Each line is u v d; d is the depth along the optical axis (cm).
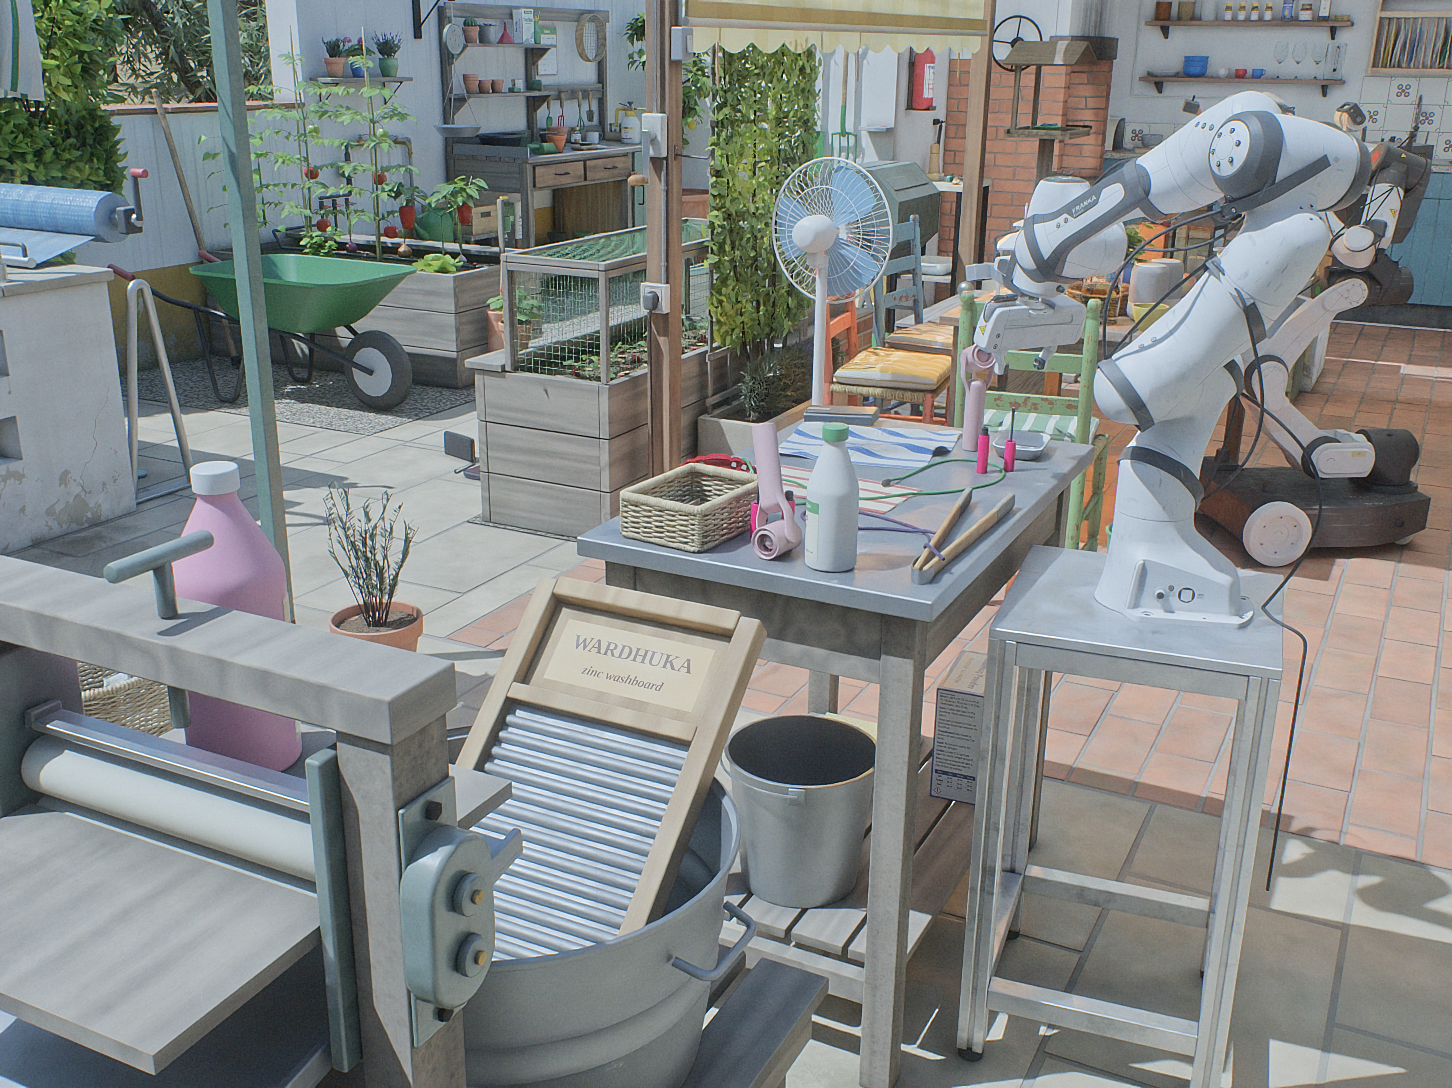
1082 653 200.0
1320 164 180.5
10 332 431.2
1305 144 179.8
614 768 162.4
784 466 247.2
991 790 211.9
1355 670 373.1
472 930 101.2
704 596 208.4
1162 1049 230.8
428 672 96.4
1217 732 338.0
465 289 651.3
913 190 678.6
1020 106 774.9
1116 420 198.3
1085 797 307.7
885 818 205.0
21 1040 109.3
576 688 170.0
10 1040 109.4
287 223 754.8
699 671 166.1
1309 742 334.1
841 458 194.5
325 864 98.4
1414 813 303.8
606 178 915.4
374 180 685.0
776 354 500.3
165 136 669.3
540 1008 132.4
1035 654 202.4
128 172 661.4
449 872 97.4
